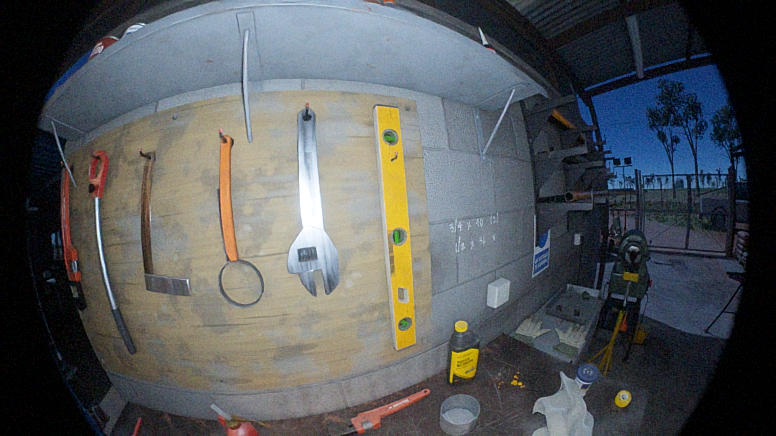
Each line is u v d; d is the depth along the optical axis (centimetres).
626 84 95.2
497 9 71.0
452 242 57.2
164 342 23.2
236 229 33.4
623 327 81.8
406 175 48.3
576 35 72.9
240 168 33.3
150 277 22.7
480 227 61.8
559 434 17.0
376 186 45.3
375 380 48.2
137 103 18.3
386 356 47.4
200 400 26.0
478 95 52.3
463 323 50.5
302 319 38.9
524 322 77.4
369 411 41.6
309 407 40.1
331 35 26.7
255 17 17.3
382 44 31.0
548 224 73.6
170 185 26.3
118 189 18.5
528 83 37.5
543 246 83.4
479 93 51.0
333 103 40.5
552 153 66.5
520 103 74.7
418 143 49.5
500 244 66.9
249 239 34.6
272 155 36.0
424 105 52.5
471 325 63.0
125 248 19.9
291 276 38.1
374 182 45.0
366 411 41.7
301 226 38.9
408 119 48.2
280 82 36.9
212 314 30.4
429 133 53.2
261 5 14.1
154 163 23.8
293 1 15.8
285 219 37.6
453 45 31.0
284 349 36.9
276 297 36.7
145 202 22.6
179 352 24.9
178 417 18.9
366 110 43.7
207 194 30.5
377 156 44.1
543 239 83.0
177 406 21.0
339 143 41.6
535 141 79.8
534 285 82.1
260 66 29.6
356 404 45.8
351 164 42.8
